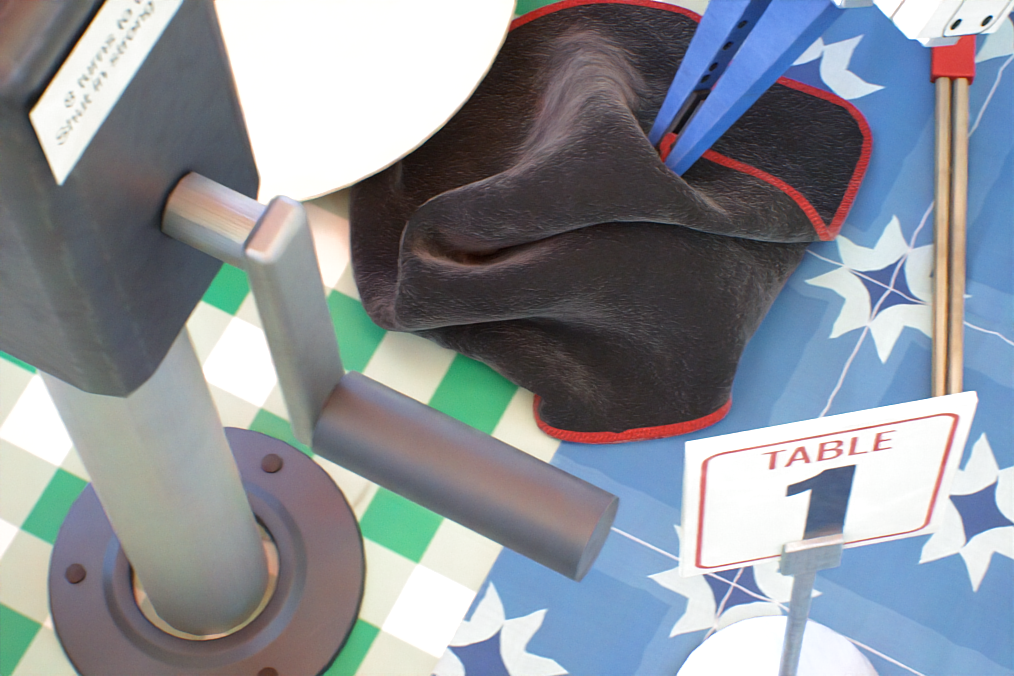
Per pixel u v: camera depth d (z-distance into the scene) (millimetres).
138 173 601
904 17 826
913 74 987
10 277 613
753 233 922
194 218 620
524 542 682
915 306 949
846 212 958
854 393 938
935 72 978
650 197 905
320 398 688
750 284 929
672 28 994
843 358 943
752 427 935
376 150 962
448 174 974
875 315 948
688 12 998
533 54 994
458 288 915
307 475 930
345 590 913
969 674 897
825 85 986
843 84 986
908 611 907
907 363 941
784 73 989
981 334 944
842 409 936
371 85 986
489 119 983
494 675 903
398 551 923
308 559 917
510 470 684
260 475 931
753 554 731
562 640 907
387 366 950
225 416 945
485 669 904
